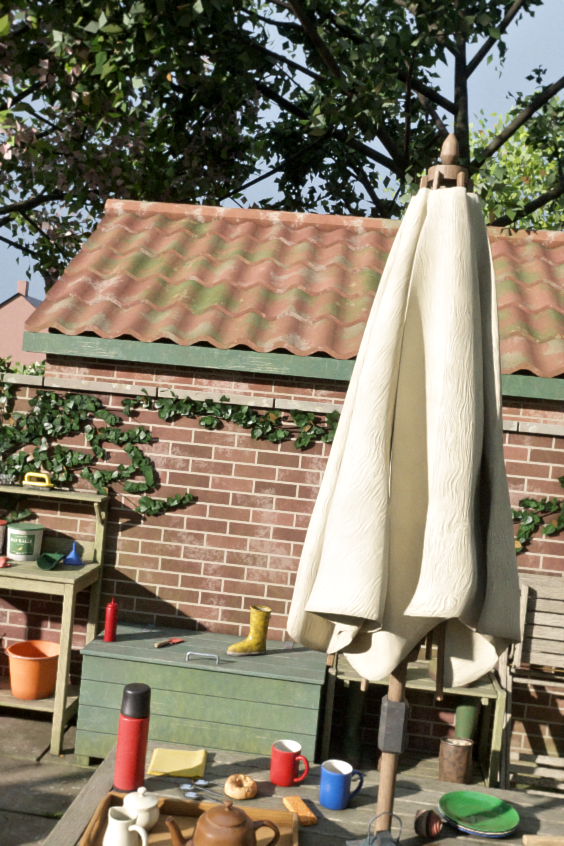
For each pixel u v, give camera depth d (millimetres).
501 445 1699
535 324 4606
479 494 1769
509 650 3996
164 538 4155
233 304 4711
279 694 3601
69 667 3804
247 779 2103
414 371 1743
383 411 1694
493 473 1676
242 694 3617
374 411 1691
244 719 3618
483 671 1691
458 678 1695
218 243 5327
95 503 4034
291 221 5533
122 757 2013
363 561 1593
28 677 3885
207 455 4125
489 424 1704
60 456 4177
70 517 4201
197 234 5429
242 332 4413
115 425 4169
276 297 4808
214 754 2291
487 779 3790
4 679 4139
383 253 5279
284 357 4339
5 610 4244
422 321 1752
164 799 1926
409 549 1707
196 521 4137
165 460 4147
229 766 2226
